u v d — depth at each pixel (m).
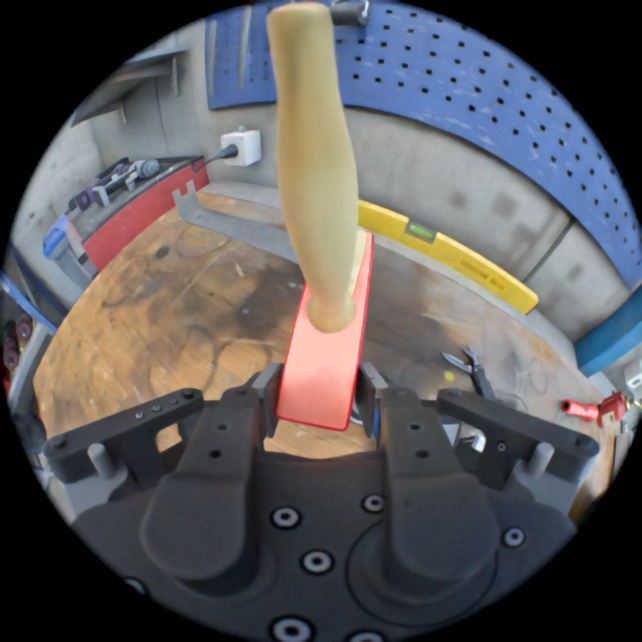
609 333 0.200
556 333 0.338
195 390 0.066
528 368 0.286
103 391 0.209
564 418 0.230
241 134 0.350
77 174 0.538
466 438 0.126
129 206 0.357
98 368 0.225
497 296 0.368
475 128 0.190
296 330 0.096
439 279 0.369
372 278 0.352
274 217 0.424
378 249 0.393
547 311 0.348
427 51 0.114
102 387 0.212
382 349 0.289
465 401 0.057
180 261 0.347
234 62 0.201
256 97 0.280
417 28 0.080
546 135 0.117
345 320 0.091
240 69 0.192
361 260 0.099
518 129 0.145
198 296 0.310
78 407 0.181
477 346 0.302
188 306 0.299
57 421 0.150
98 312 0.275
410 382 0.267
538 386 0.268
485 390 0.252
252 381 0.092
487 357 0.293
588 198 0.128
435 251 0.382
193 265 0.343
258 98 0.281
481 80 0.115
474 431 0.233
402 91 0.197
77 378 0.205
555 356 0.304
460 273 0.386
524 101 0.099
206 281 0.326
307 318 0.098
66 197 0.548
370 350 0.287
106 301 0.290
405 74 0.168
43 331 0.474
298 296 0.322
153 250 0.363
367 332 0.301
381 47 0.136
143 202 0.392
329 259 0.051
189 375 0.247
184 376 0.246
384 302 0.329
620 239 0.106
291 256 0.358
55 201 0.469
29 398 0.490
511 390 0.264
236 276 0.335
